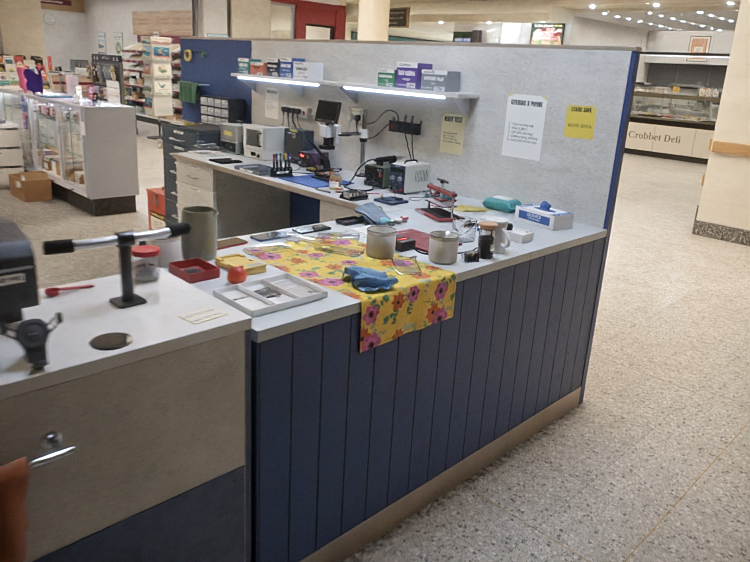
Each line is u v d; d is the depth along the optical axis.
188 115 5.127
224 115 4.540
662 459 2.612
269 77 4.007
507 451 2.594
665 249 5.938
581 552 2.071
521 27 15.849
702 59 16.919
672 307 4.402
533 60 2.873
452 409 2.220
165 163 4.638
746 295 4.756
